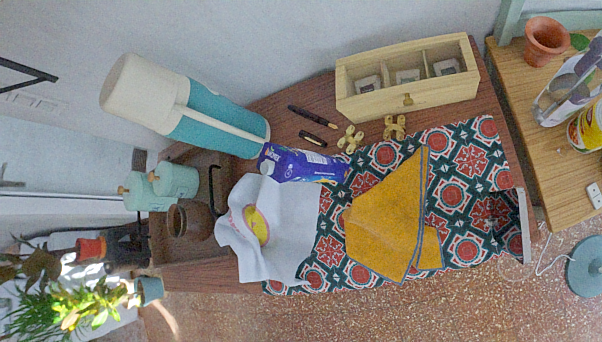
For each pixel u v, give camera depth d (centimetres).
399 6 34.0
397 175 35.7
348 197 36.3
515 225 21.5
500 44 44.5
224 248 32.5
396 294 104.4
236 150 31.5
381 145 38.4
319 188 36.1
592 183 38.3
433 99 37.0
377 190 35.0
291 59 36.5
